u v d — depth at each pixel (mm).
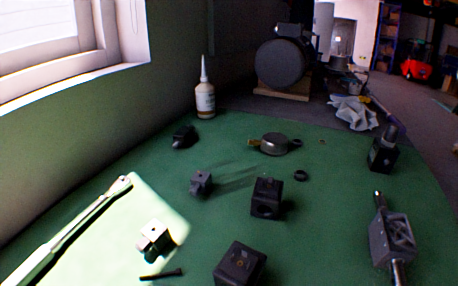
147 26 405
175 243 233
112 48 448
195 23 570
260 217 270
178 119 584
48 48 314
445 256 160
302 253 217
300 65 593
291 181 340
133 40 439
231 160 400
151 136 492
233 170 371
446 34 6910
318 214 271
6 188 186
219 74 805
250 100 732
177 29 504
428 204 252
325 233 240
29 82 271
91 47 422
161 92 514
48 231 215
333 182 332
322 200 296
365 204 278
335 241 227
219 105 685
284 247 228
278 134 434
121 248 217
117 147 411
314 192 313
